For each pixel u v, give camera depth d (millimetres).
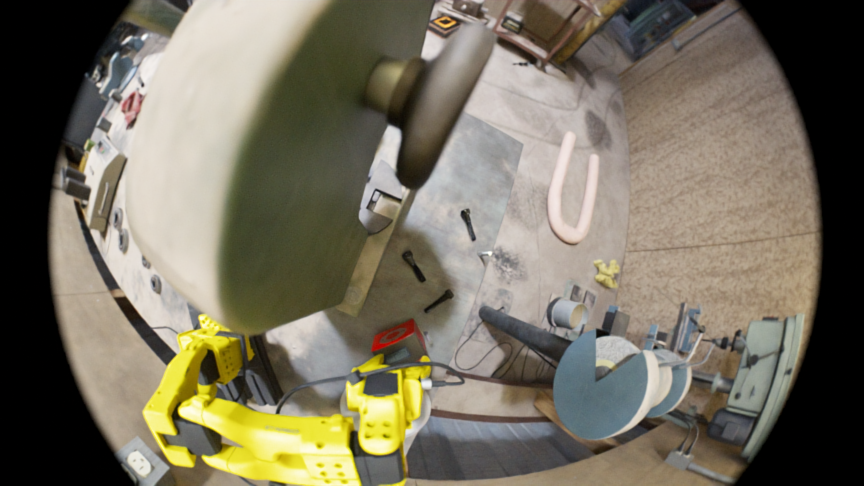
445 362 351
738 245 564
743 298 445
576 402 319
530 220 1449
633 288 1457
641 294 1354
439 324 355
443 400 861
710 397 405
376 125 117
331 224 118
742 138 468
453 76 51
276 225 59
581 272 1523
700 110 884
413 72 70
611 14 904
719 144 731
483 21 1503
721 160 730
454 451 576
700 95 841
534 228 1450
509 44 1641
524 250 1417
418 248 359
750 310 362
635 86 1811
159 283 223
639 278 1429
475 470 485
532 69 1655
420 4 67
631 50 2794
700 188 961
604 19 991
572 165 1606
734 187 617
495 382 933
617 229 1684
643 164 1657
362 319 329
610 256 1627
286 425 81
